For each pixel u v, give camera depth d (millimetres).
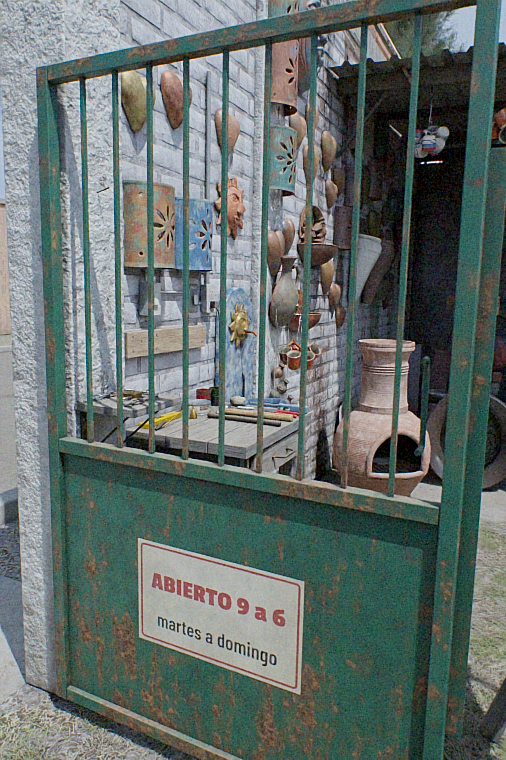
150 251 1473
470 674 2050
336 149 3891
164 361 2228
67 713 1840
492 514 3570
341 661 1376
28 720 1807
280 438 2083
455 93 4174
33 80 1629
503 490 4010
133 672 1691
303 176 3384
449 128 5350
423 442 1283
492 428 3997
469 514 1218
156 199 1945
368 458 3473
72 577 1758
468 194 1106
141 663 1672
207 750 1578
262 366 1368
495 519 3491
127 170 1934
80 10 1613
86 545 1714
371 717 1358
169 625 1605
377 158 4846
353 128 4102
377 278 4682
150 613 1631
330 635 1380
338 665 1381
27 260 1724
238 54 2558
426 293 6709
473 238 1111
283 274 2970
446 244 6549
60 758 1657
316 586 1381
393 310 5896
